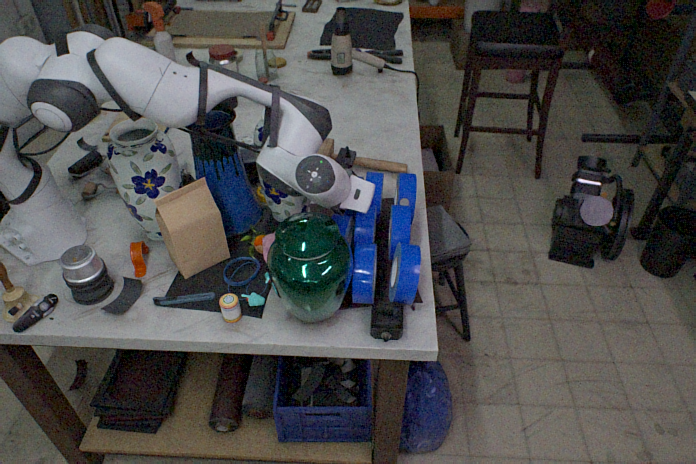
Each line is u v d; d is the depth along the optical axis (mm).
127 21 4235
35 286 1267
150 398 1711
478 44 2505
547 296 2338
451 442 1854
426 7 4050
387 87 1985
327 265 1046
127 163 1189
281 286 1060
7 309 1183
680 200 2550
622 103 2983
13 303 1173
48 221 1277
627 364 2083
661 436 1867
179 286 1264
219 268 1306
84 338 1163
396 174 1588
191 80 926
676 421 1908
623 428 1890
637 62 3733
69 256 1172
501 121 3411
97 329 1173
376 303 1162
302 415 1548
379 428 1463
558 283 2394
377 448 1542
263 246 1297
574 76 3862
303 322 1185
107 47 883
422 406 1670
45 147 3212
